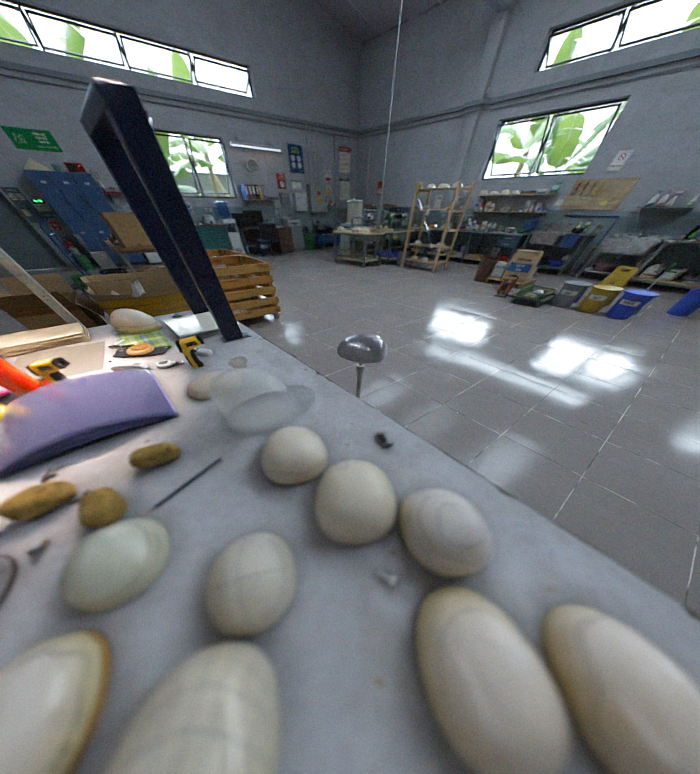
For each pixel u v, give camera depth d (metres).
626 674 0.275
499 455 1.344
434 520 0.392
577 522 1.060
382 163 6.573
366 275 4.859
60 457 0.594
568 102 3.982
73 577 0.351
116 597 0.361
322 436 0.654
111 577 0.359
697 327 2.827
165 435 0.653
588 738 0.275
